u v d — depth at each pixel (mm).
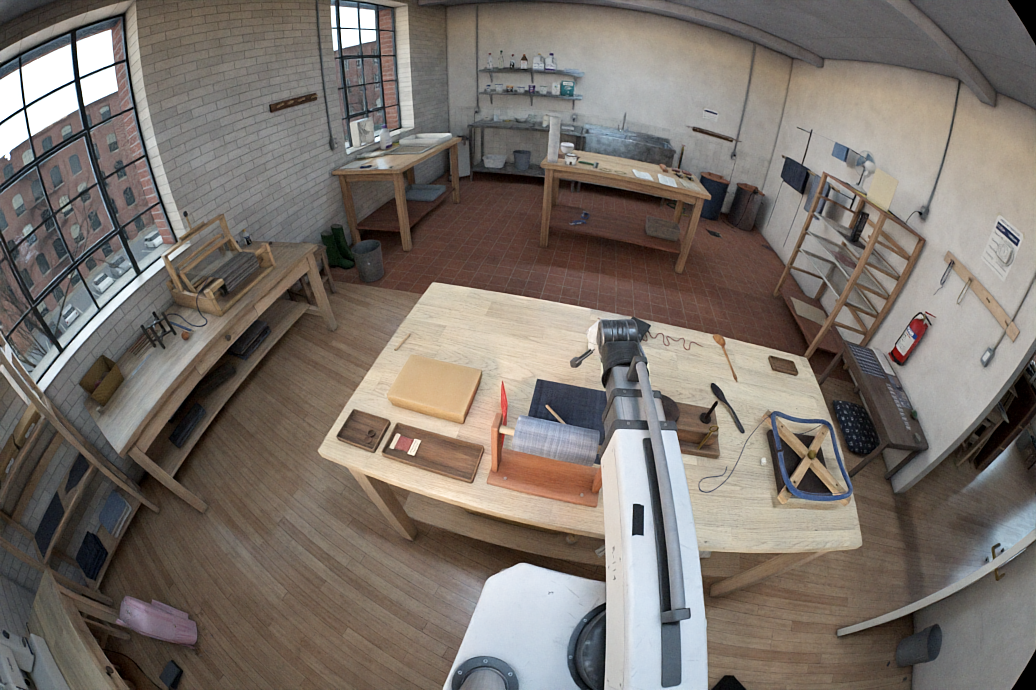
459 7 3519
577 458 622
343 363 2209
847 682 552
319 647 991
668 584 288
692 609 265
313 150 2513
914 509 1121
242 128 1724
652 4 2408
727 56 3032
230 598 1053
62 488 708
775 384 983
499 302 1271
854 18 761
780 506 672
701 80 3434
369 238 3555
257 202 2117
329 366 2186
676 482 380
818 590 1021
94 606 464
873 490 1344
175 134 1234
